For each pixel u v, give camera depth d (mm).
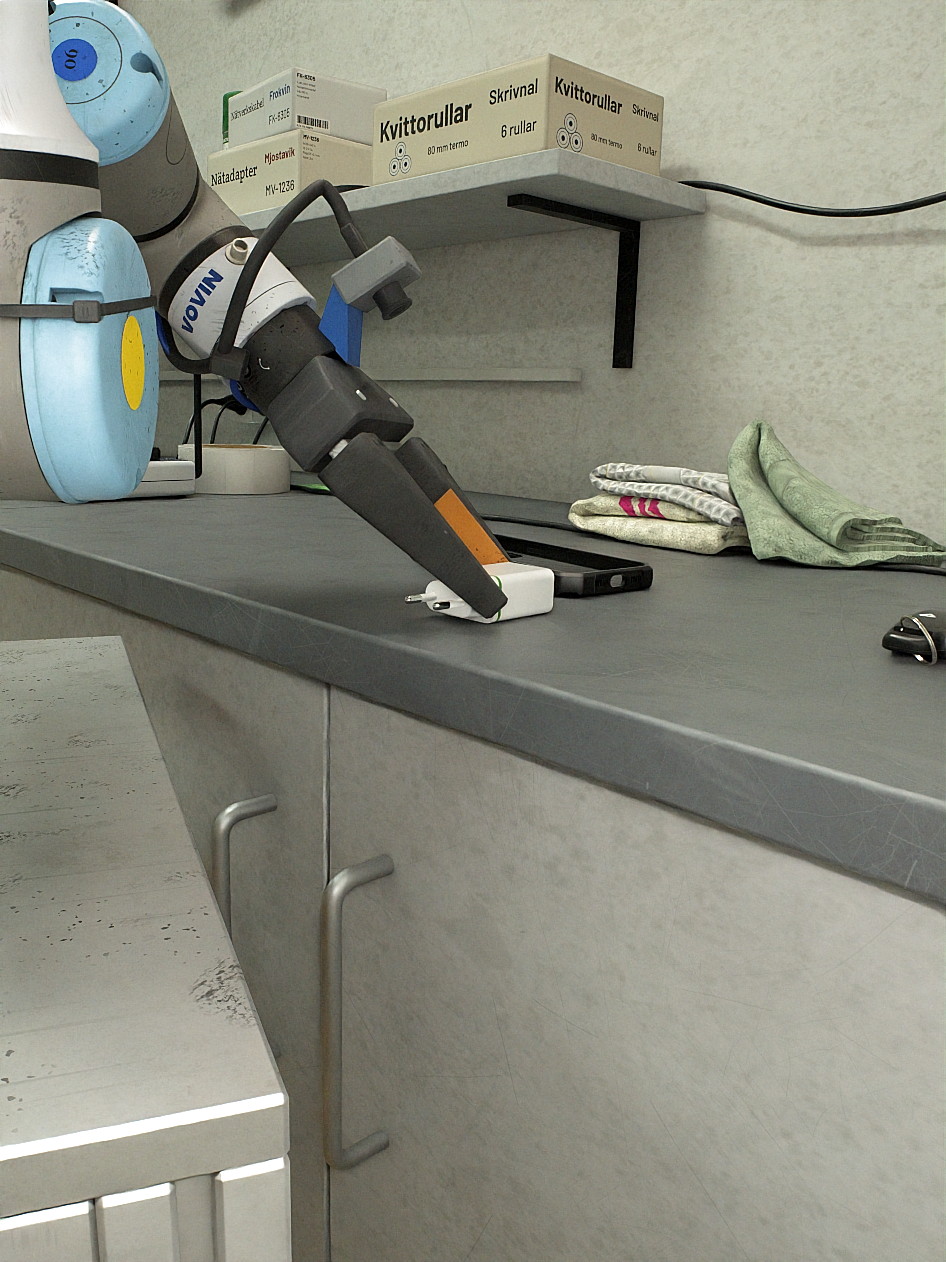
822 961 340
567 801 418
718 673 422
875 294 897
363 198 1051
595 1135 428
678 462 1071
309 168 1181
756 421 798
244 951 633
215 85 1624
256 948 622
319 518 936
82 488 318
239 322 484
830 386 939
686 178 1022
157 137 419
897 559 730
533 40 1142
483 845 458
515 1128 466
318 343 500
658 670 423
